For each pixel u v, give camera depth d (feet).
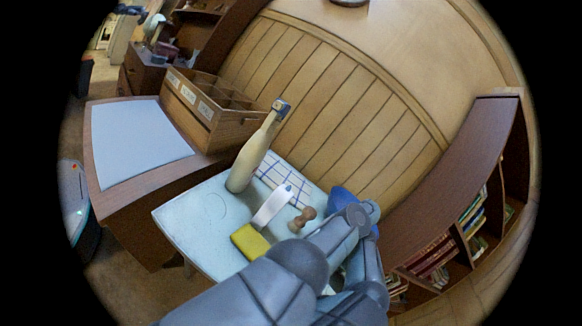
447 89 1.277
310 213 1.060
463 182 0.978
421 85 1.428
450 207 1.019
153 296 0.775
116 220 0.323
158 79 1.094
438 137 1.524
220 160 1.265
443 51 1.055
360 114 1.795
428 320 1.093
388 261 1.371
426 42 1.123
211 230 0.720
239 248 0.712
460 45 0.819
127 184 0.445
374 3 1.116
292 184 1.711
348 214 0.212
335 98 1.811
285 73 1.849
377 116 1.741
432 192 1.434
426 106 1.503
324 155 2.089
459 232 0.895
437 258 1.164
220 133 1.154
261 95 2.031
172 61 1.272
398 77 1.507
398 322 1.771
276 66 1.839
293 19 1.500
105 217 0.223
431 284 1.390
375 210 0.266
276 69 1.863
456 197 0.997
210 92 1.475
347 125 1.885
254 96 2.059
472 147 0.987
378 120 1.753
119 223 0.349
